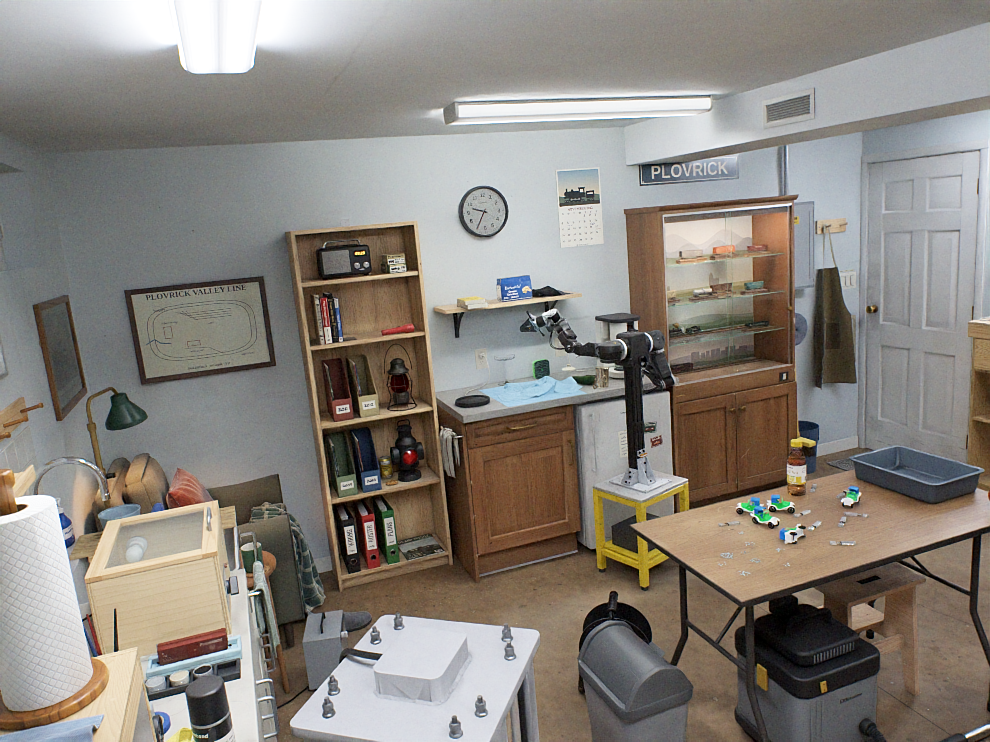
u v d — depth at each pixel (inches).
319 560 160.02
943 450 184.93
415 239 145.22
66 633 34.11
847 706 90.65
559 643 126.39
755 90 127.74
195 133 123.67
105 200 135.40
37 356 106.25
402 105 113.95
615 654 90.25
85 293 136.67
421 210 156.15
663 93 124.32
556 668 119.45
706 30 81.46
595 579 147.43
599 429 152.88
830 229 193.93
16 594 32.43
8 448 86.39
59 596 33.81
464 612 139.18
